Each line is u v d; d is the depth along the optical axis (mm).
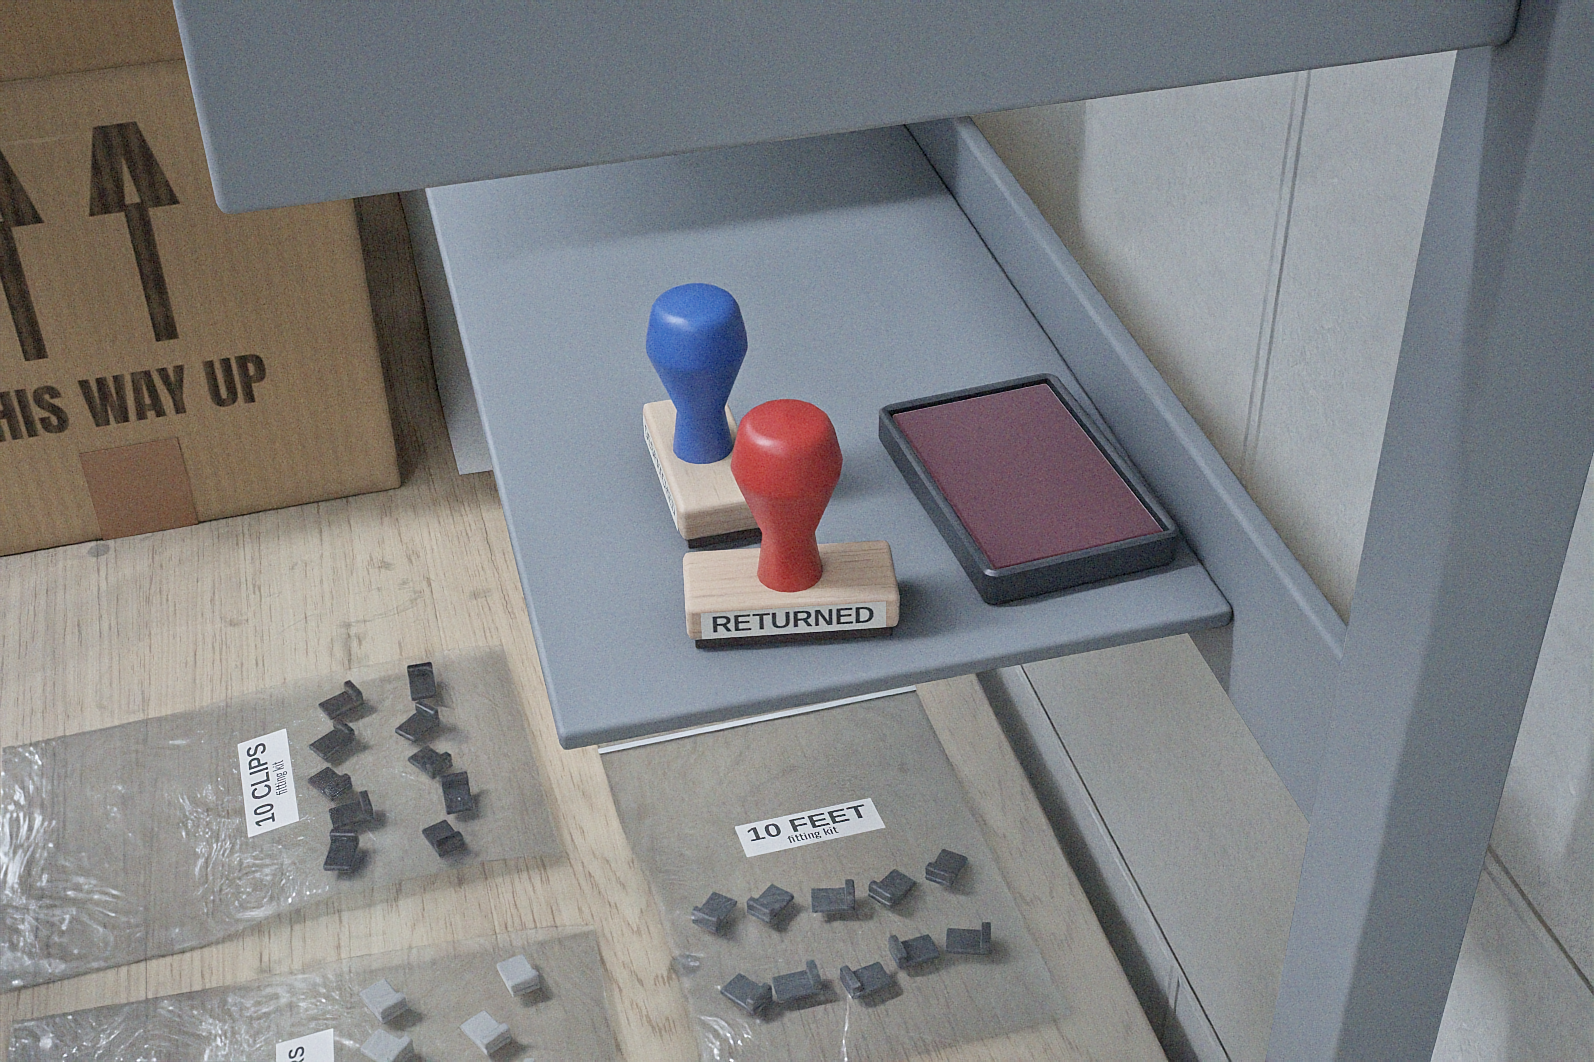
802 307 699
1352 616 453
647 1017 800
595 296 707
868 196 762
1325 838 487
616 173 780
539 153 319
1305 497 628
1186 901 792
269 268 987
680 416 595
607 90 316
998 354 674
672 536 598
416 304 1233
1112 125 731
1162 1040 849
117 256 961
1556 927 526
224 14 294
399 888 857
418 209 1326
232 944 834
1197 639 599
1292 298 614
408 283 1253
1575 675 497
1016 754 990
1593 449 403
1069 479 599
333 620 997
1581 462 403
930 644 558
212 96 300
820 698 548
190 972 822
